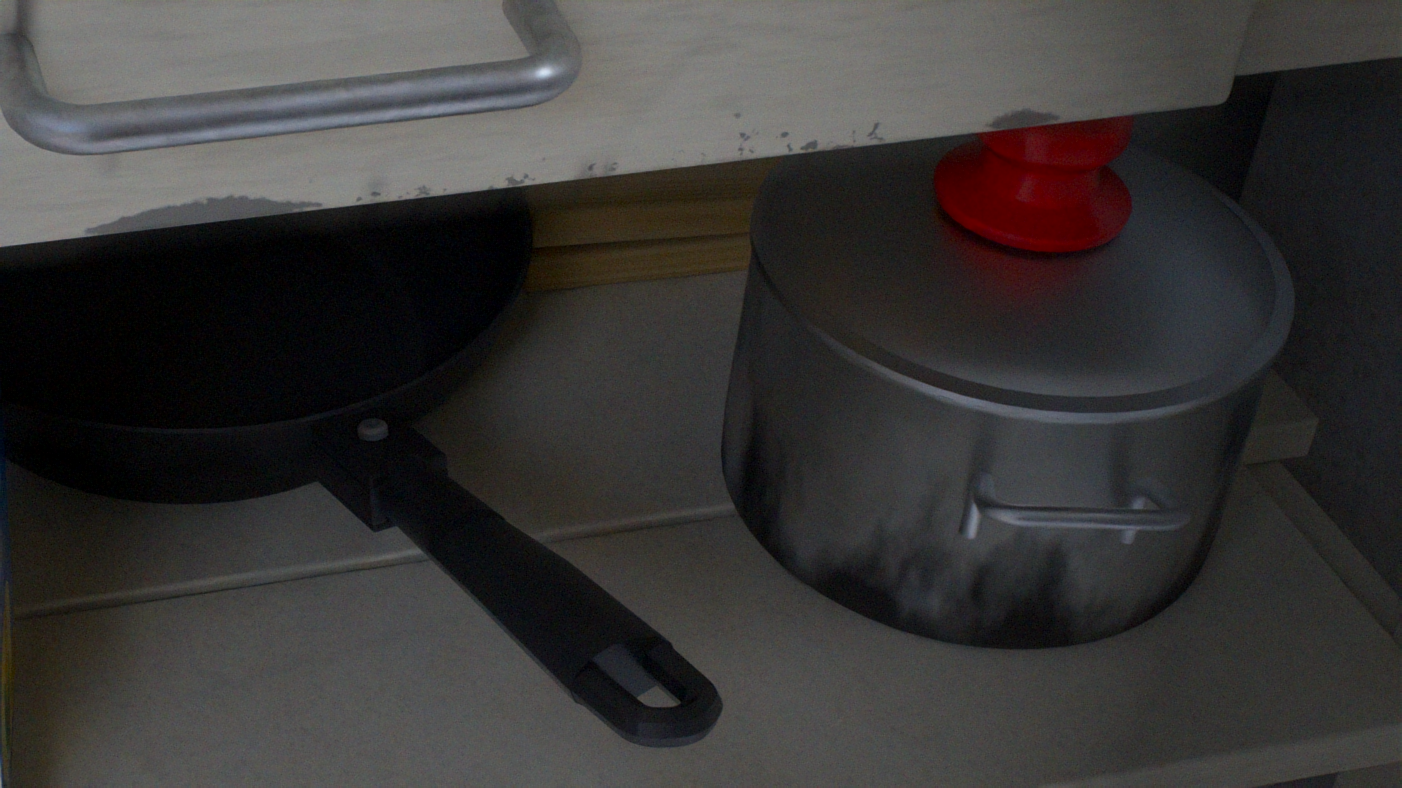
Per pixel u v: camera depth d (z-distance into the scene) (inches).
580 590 26.70
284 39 20.46
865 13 21.68
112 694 30.50
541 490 33.77
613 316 37.02
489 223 36.11
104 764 29.57
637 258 37.40
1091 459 29.32
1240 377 29.39
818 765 29.77
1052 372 29.06
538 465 34.19
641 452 34.46
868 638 31.55
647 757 29.82
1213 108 48.04
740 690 30.76
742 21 21.43
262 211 21.44
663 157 22.10
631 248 37.37
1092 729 30.33
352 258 37.83
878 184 31.58
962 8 21.90
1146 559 30.67
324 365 35.66
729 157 22.28
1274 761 30.30
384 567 32.47
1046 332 29.34
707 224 37.27
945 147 32.23
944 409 29.33
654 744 24.85
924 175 31.60
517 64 19.59
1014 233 30.06
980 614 30.86
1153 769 29.86
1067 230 30.04
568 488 33.81
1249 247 31.16
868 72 22.07
